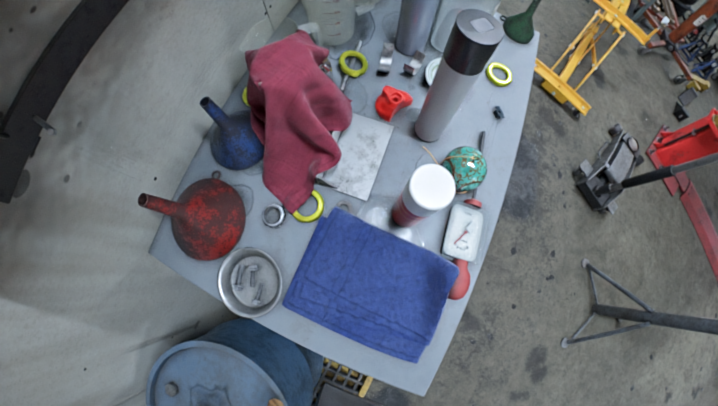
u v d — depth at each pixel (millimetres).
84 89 240
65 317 302
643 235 1297
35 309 247
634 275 1253
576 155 1409
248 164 472
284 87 329
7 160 168
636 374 1125
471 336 1241
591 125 1448
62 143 238
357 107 503
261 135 467
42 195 231
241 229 454
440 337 421
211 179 464
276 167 452
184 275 450
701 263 1229
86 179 290
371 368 414
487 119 493
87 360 360
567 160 1404
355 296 423
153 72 328
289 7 558
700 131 1014
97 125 278
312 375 717
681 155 1198
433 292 405
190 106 434
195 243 414
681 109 1376
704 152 1031
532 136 1437
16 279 214
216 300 858
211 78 451
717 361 1058
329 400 647
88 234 319
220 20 398
